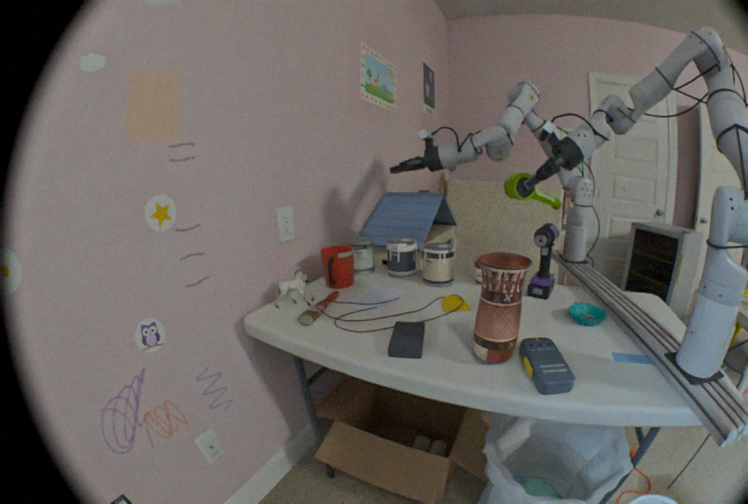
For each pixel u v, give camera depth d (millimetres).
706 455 633
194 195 569
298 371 740
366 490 844
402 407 1143
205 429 589
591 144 560
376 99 1316
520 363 513
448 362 531
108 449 303
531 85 820
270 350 854
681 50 337
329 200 1094
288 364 937
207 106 549
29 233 194
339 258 872
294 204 917
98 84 271
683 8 1040
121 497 287
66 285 279
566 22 1855
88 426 273
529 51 2087
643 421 335
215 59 526
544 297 793
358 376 540
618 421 354
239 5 523
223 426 651
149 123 417
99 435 293
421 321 690
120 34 269
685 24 1220
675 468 661
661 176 1904
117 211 385
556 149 594
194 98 508
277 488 795
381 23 1234
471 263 2040
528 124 916
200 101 526
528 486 749
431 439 1099
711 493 449
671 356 386
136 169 413
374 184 1410
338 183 1135
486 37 2190
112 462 300
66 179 261
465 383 468
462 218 2105
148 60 361
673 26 1341
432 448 995
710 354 295
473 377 483
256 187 756
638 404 348
